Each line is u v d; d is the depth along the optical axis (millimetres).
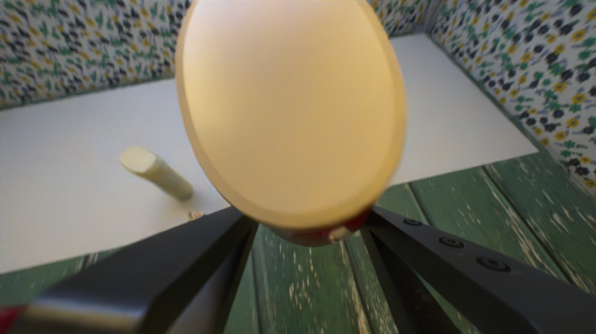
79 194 457
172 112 567
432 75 582
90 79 613
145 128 543
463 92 544
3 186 479
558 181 413
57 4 459
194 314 63
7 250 404
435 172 436
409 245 63
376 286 342
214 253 55
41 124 573
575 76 385
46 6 458
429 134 485
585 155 394
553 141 436
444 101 532
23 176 489
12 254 400
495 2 486
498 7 482
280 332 320
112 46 552
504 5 470
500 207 394
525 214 385
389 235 74
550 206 390
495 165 437
